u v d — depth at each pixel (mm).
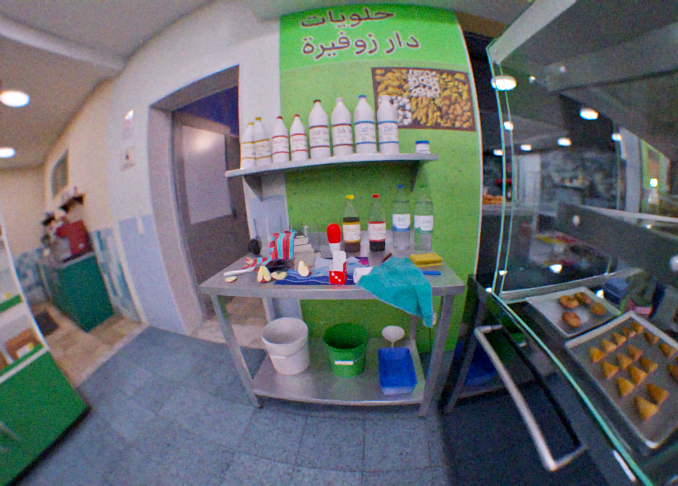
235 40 1005
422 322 1413
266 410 1057
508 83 1346
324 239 1299
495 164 6116
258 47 1021
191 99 1354
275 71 1069
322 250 1212
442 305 754
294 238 925
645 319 176
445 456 682
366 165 1150
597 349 215
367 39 961
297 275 881
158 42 983
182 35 976
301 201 1276
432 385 863
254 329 1896
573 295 445
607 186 2067
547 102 1489
